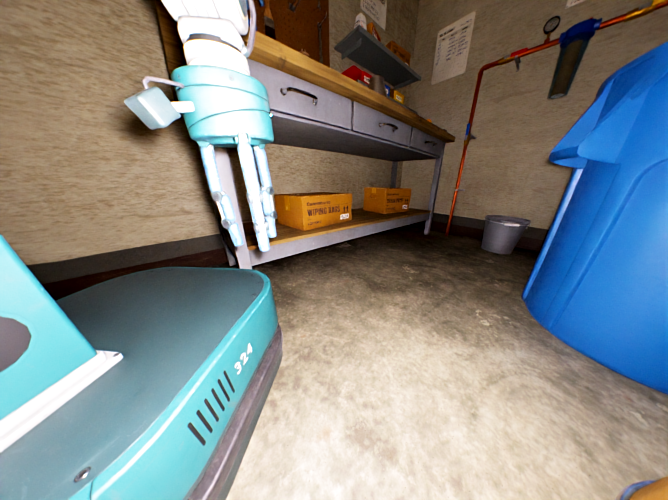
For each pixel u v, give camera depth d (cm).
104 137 64.7
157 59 67.2
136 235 79.3
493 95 128.6
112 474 12.1
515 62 109.5
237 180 100.9
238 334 26.0
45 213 60.7
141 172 74.4
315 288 83.5
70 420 14.8
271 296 38.3
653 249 35.6
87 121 60.9
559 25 97.4
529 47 108.6
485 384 42.0
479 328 59.5
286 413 36.6
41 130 55.2
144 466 13.5
